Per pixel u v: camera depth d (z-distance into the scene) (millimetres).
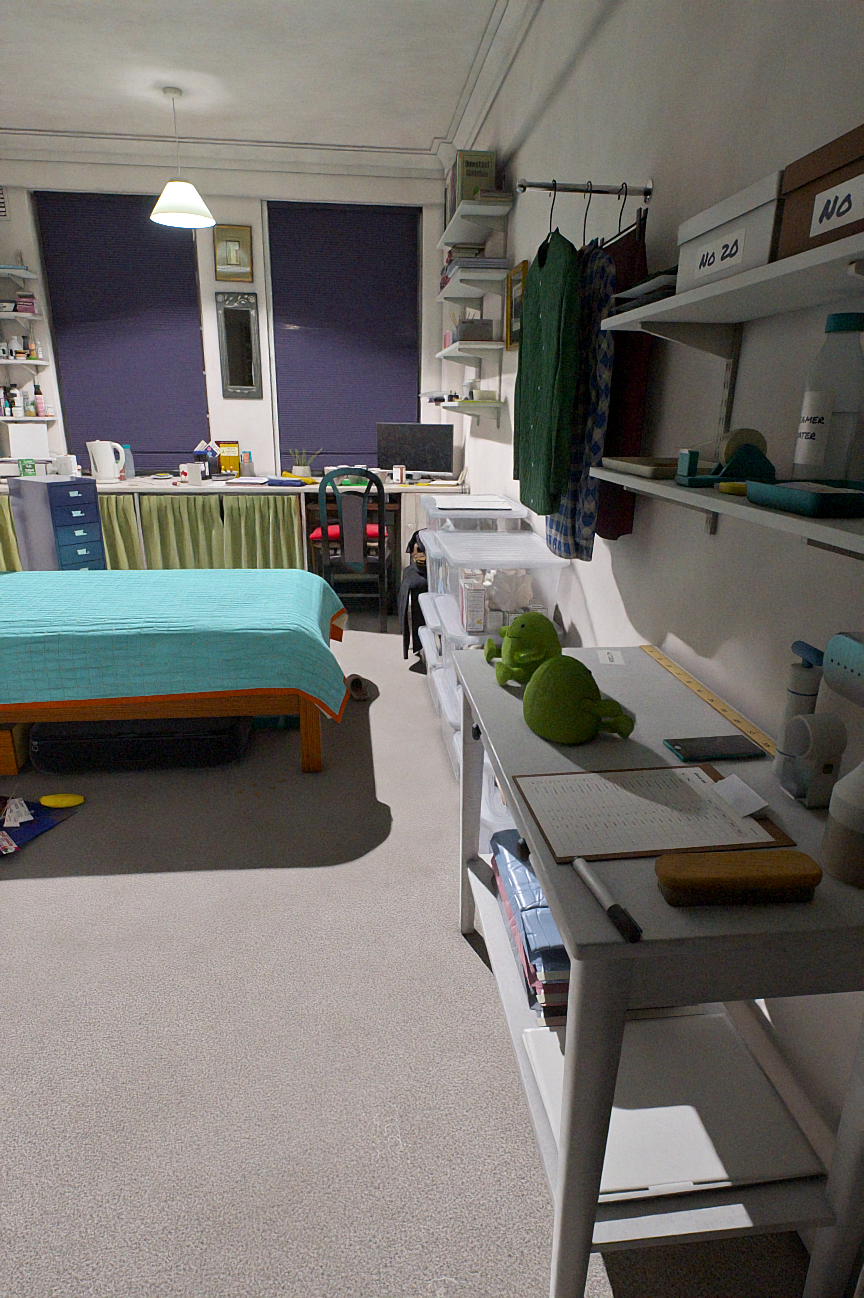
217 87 3464
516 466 2127
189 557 4397
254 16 2827
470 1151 1345
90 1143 1350
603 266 1610
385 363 4786
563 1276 993
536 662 1497
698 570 1551
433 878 2122
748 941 802
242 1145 1350
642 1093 1199
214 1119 1399
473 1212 1243
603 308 1607
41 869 2140
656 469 1298
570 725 1226
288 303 4613
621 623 2002
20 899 2010
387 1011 1654
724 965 861
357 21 2854
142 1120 1395
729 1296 1130
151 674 2504
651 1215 1030
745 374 1350
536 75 2568
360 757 2848
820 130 1123
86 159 4174
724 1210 1037
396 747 2936
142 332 4578
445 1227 1220
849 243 752
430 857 2221
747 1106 1179
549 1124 1159
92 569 3517
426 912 1979
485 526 3263
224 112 3760
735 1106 1179
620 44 1913
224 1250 1182
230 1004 1667
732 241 999
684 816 1021
